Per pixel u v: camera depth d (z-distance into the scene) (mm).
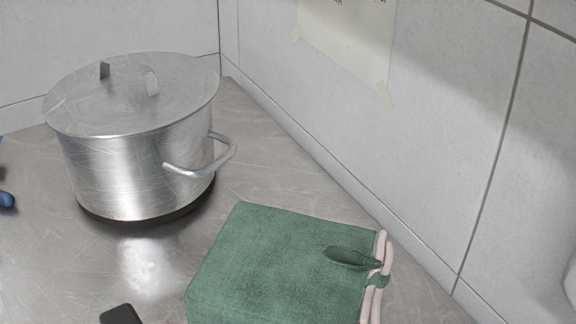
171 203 615
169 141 568
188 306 379
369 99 596
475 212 477
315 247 425
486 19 397
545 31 344
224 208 660
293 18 709
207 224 633
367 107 605
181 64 674
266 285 388
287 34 740
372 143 617
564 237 376
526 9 354
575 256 283
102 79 633
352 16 576
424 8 464
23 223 617
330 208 663
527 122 389
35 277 538
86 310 505
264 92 881
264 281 391
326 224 454
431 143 514
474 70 429
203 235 616
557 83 348
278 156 762
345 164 691
